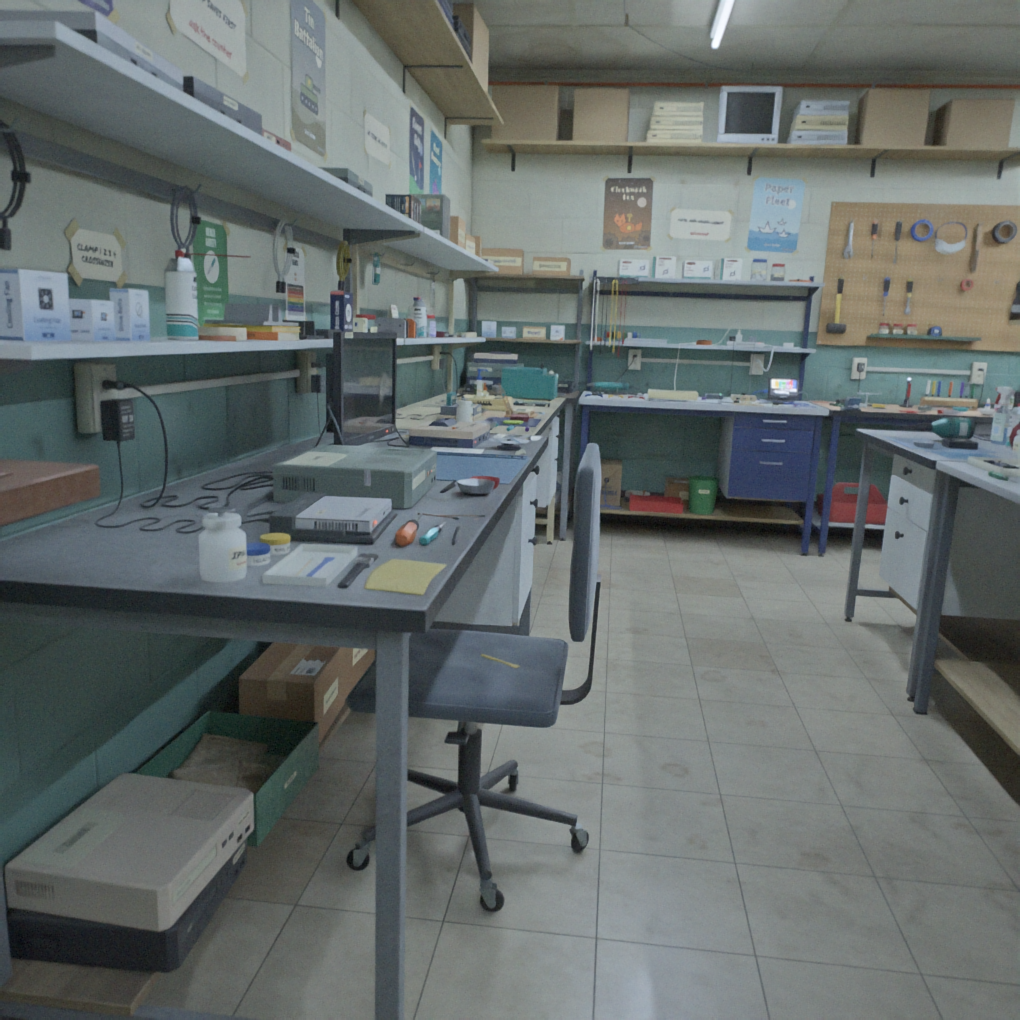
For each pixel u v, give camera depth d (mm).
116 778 1603
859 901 1830
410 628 1079
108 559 1245
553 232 5171
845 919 1771
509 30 4357
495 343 5342
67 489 1001
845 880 1900
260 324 1848
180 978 1547
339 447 1907
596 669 3045
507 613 2561
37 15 1105
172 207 1678
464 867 1896
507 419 3411
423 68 3502
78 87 1199
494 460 2318
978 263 4907
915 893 1863
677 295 5134
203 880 1416
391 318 3091
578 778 2294
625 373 5288
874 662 3210
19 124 1320
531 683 1785
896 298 4994
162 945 1326
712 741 2533
